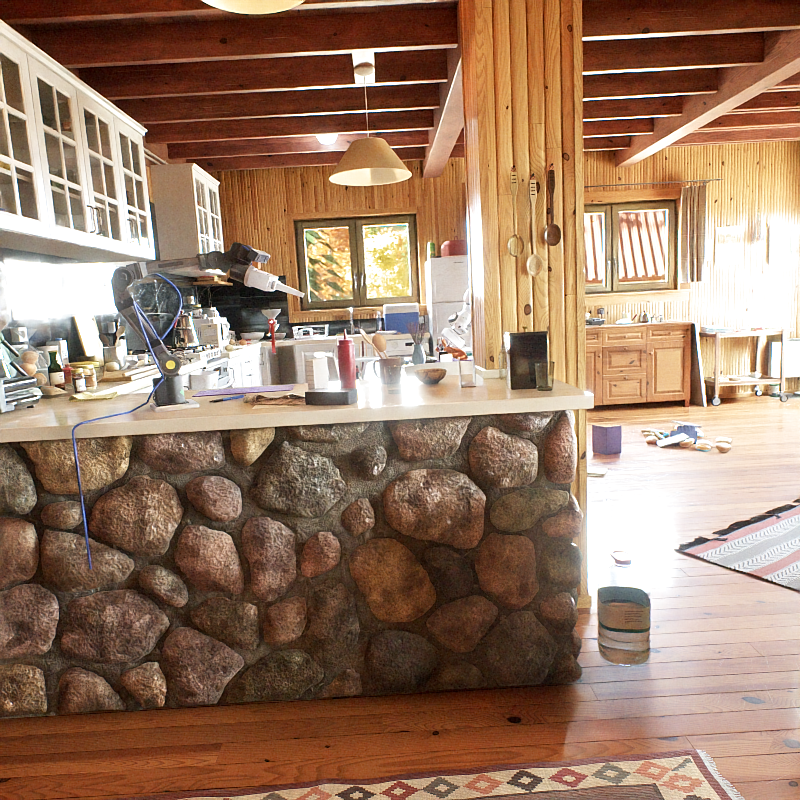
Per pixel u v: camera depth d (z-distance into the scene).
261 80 3.875
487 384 2.095
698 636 2.156
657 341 6.262
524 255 2.213
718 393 6.765
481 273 2.283
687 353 6.264
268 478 1.812
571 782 1.535
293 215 6.409
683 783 1.512
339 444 1.818
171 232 5.072
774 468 4.073
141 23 3.321
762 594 2.423
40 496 1.825
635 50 3.885
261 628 1.891
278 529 1.835
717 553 2.809
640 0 3.351
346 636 1.880
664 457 4.493
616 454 4.652
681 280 6.465
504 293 2.231
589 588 2.553
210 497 1.801
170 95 3.903
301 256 6.526
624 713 1.783
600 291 6.627
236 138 4.937
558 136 2.157
